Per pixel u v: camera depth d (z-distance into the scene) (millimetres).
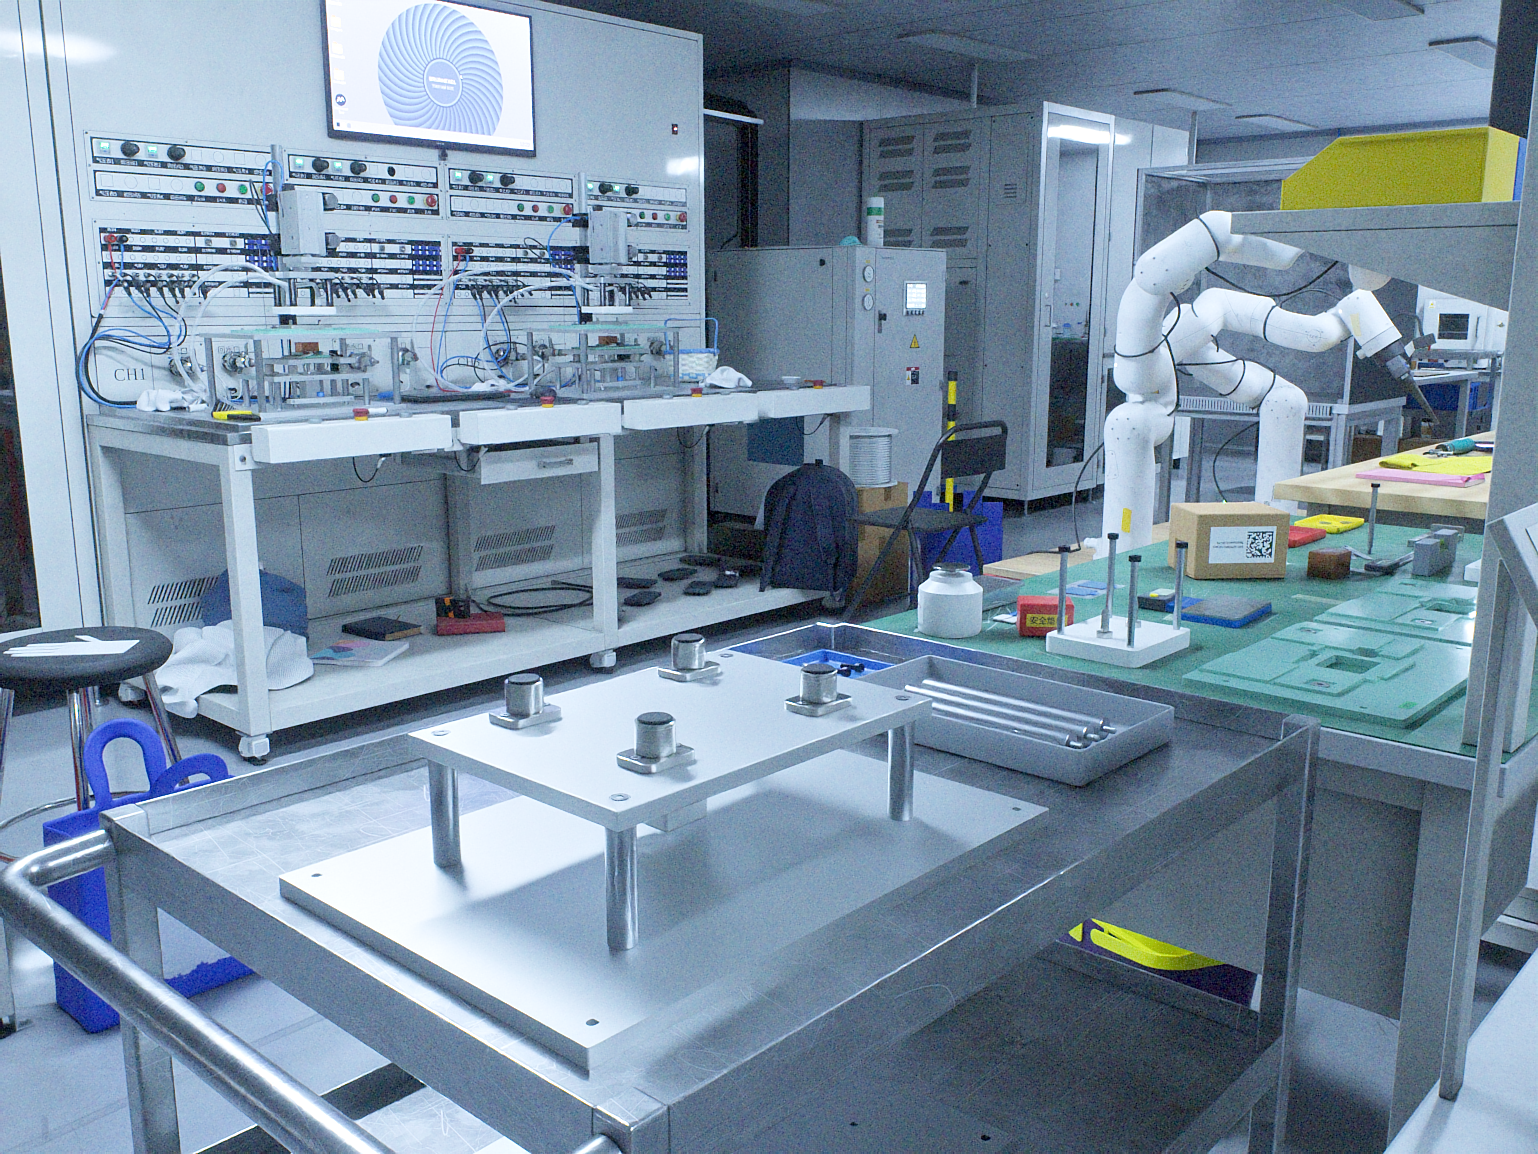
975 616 1518
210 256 4024
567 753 822
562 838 916
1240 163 5016
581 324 4351
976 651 1363
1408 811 1237
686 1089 646
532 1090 617
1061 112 7165
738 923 791
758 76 7484
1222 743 1155
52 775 3393
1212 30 6521
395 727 3782
